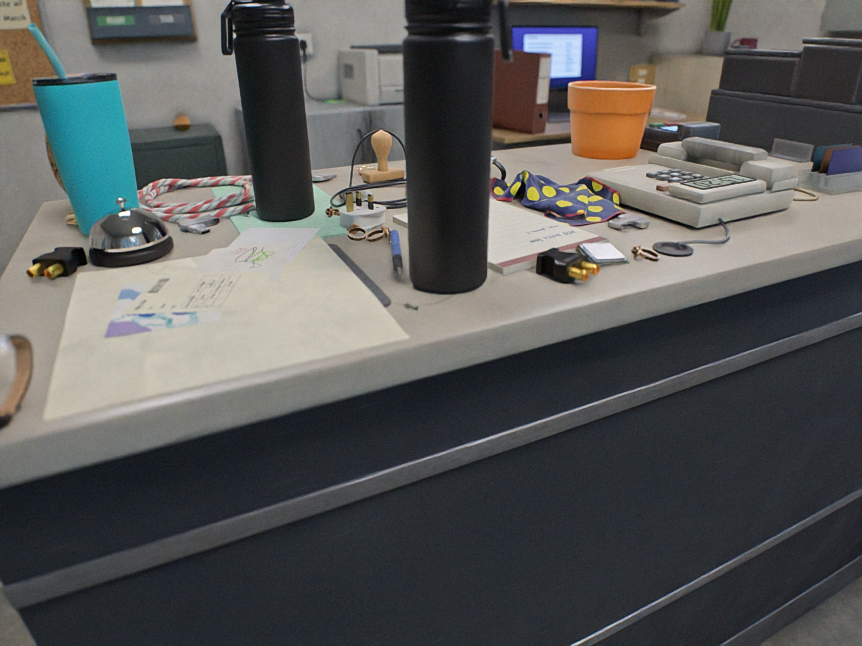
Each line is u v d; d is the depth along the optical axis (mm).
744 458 776
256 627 507
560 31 2823
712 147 764
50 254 561
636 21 3166
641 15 3154
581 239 612
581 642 782
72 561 402
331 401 415
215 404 375
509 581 648
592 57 2952
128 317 465
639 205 720
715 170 752
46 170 2261
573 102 1018
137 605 442
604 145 1014
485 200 483
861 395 868
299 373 394
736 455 762
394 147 2390
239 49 614
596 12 3037
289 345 425
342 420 455
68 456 346
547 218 681
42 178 2266
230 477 431
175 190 866
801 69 1001
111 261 571
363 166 966
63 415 349
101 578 413
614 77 3070
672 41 3327
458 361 450
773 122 1064
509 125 2476
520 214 697
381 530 524
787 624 1174
